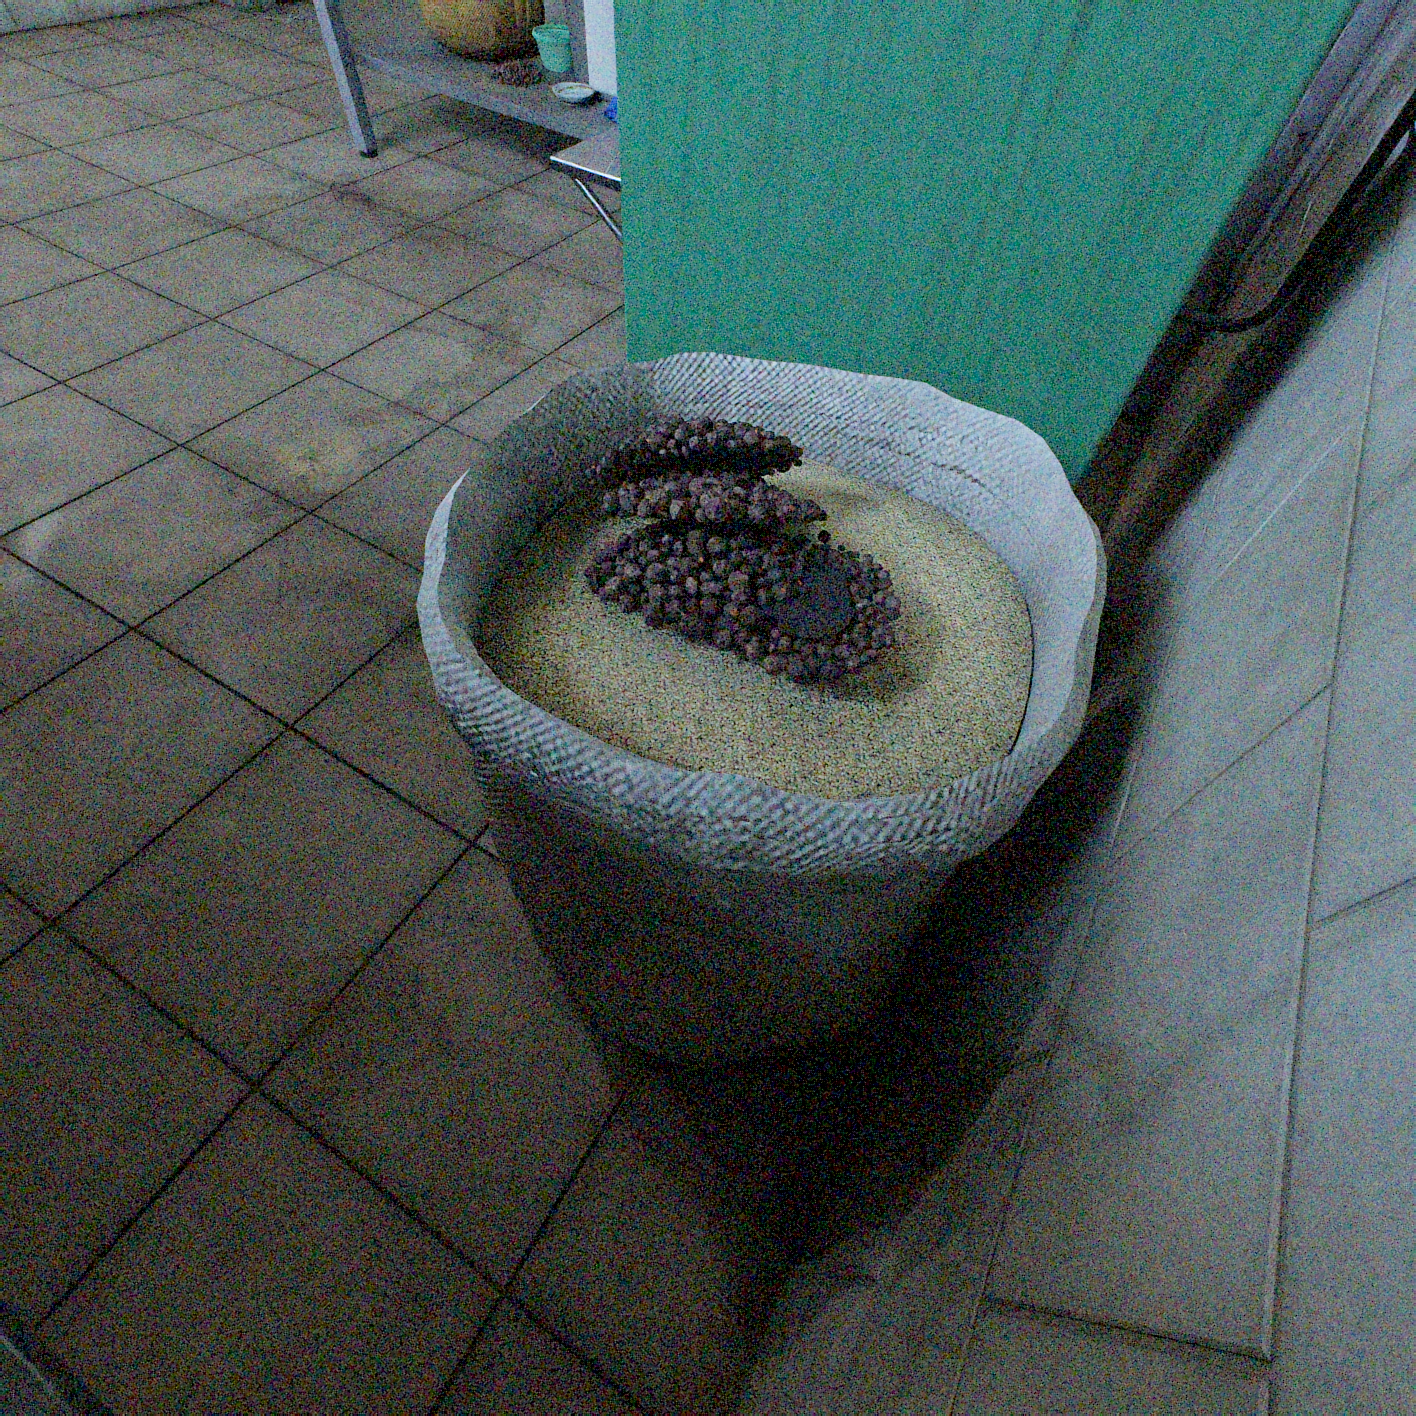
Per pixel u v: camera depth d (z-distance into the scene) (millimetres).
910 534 511
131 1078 684
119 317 1433
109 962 742
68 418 1243
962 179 457
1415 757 186
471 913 793
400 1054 708
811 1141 686
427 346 1449
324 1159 656
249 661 972
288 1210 633
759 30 460
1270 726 270
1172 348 1323
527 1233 633
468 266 1652
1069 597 414
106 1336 584
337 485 1189
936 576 486
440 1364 583
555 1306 606
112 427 1238
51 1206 628
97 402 1280
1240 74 373
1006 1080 348
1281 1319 145
